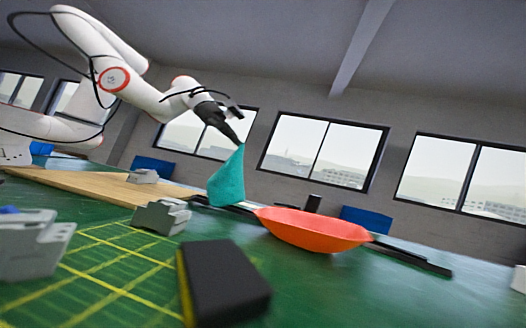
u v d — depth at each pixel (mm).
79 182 418
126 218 300
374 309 204
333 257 334
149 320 130
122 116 3547
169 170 3234
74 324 116
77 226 239
